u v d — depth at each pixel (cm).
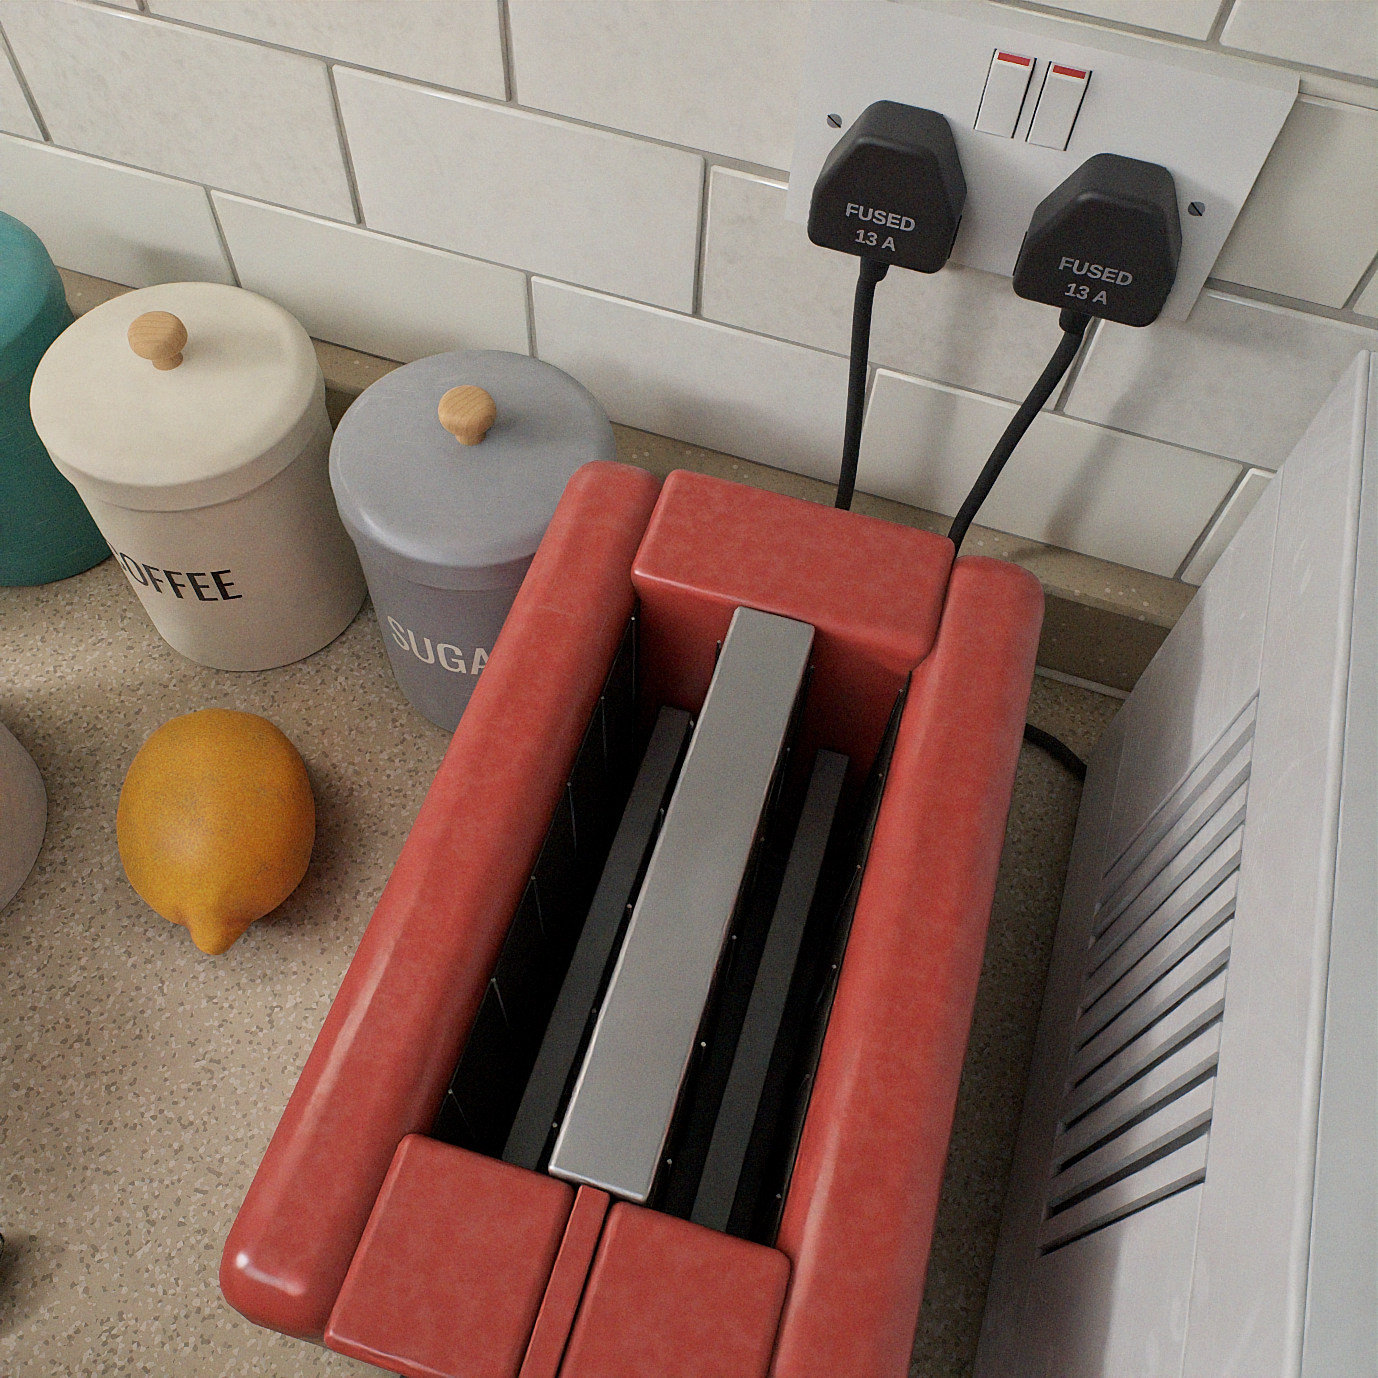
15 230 53.1
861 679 40.9
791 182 44.4
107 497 48.2
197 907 48.1
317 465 52.2
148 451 47.2
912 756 37.1
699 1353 28.6
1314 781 29.5
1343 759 29.0
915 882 34.7
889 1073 32.0
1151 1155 35.2
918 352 50.2
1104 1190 35.7
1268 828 31.5
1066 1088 43.6
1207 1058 30.9
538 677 37.6
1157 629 55.8
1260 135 37.9
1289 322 43.8
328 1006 51.1
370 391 49.3
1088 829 52.4
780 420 55.8
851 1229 30.1
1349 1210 23.9
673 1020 32.5
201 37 48.8
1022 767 58.1
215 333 50.0
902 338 49.9
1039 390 46.5
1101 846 49.1
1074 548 56.5
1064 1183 39.9
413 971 32.9
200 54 49.5
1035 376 49.3
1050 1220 40.2
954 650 38.8
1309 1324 22.9
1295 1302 23.0
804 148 43.2
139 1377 44.2
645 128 45.8
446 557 45.7
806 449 56.8
